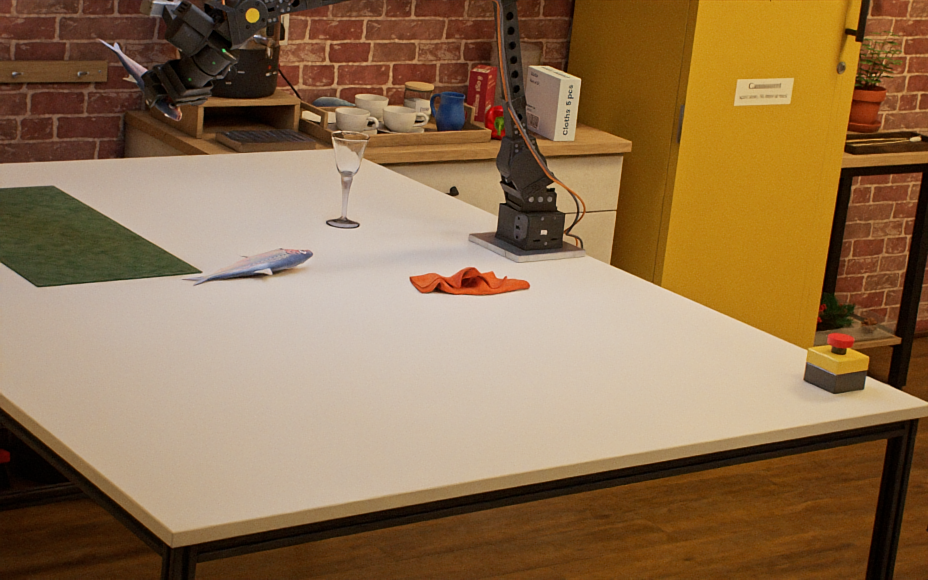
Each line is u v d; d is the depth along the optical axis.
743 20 5.168
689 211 5.251
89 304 3.120
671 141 5.195
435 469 2.586
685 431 2.827
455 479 2.559
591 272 3.605
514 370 3.014
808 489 5.221
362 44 5.173
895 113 6.360
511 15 3.579
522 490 2.641
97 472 2.469
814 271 5.579
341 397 2.818
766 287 5.491
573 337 3.208
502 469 2.610
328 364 2.953
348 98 5.194
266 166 4.157
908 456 3.085
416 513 2.540
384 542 4.608
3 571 4.273
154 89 3.364
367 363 2.975
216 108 4.900
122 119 4.851
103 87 4.800
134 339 2.976
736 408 2.948
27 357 2.851
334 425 2.706
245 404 2.751
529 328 3.232
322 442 2.639
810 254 5.551
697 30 5.090
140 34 4.815
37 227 3.511
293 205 3.860
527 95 5.133
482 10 5.355
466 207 3.988
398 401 2.826
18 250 3.361
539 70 5.074
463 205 4.002
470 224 3.857
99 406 2.688
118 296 3.175
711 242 5.327
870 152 5.738
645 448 2.743
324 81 5.139
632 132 5.321
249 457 2.562
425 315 3.243
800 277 5.555
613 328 3.280
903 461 3.081
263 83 4.690
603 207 5.151
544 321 3.278
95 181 3.883
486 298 3.374
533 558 4.606
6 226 3.497
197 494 2.428
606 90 5.401
